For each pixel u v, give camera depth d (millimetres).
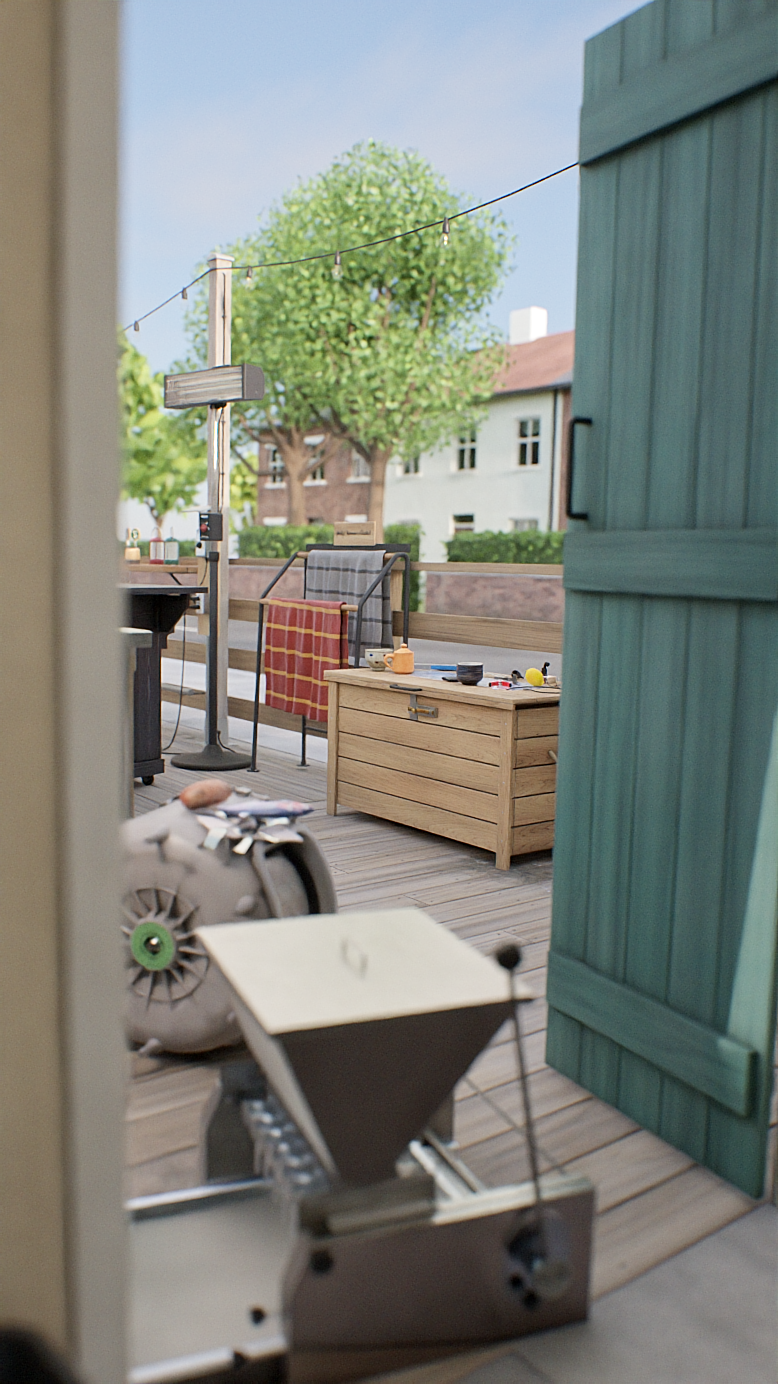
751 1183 1862
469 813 4071
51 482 898
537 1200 1469
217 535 5667
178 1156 1991
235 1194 1809
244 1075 1808
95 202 889
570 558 2200
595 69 2106
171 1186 1893
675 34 1917
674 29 1919
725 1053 1879
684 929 1985
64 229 876
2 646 888
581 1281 1555
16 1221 944
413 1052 1462
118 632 941
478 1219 1479
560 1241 1528
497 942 3175
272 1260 1658
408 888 3687
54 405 893
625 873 2120
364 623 5274
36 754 914
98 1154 979
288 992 1503
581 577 2172
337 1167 1440
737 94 1786
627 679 2096
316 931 1755
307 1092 1412
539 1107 2206
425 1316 1466
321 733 5860
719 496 1876
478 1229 1480
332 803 4705
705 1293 1635
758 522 1803
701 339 1898
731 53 1782
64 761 925
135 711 5108
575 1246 1544
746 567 1803
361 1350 1435
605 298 2109
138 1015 2329
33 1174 950
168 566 6395
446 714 4139
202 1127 1818
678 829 1990
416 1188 1485
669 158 1945
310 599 5595
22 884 918
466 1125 2128
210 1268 1634
